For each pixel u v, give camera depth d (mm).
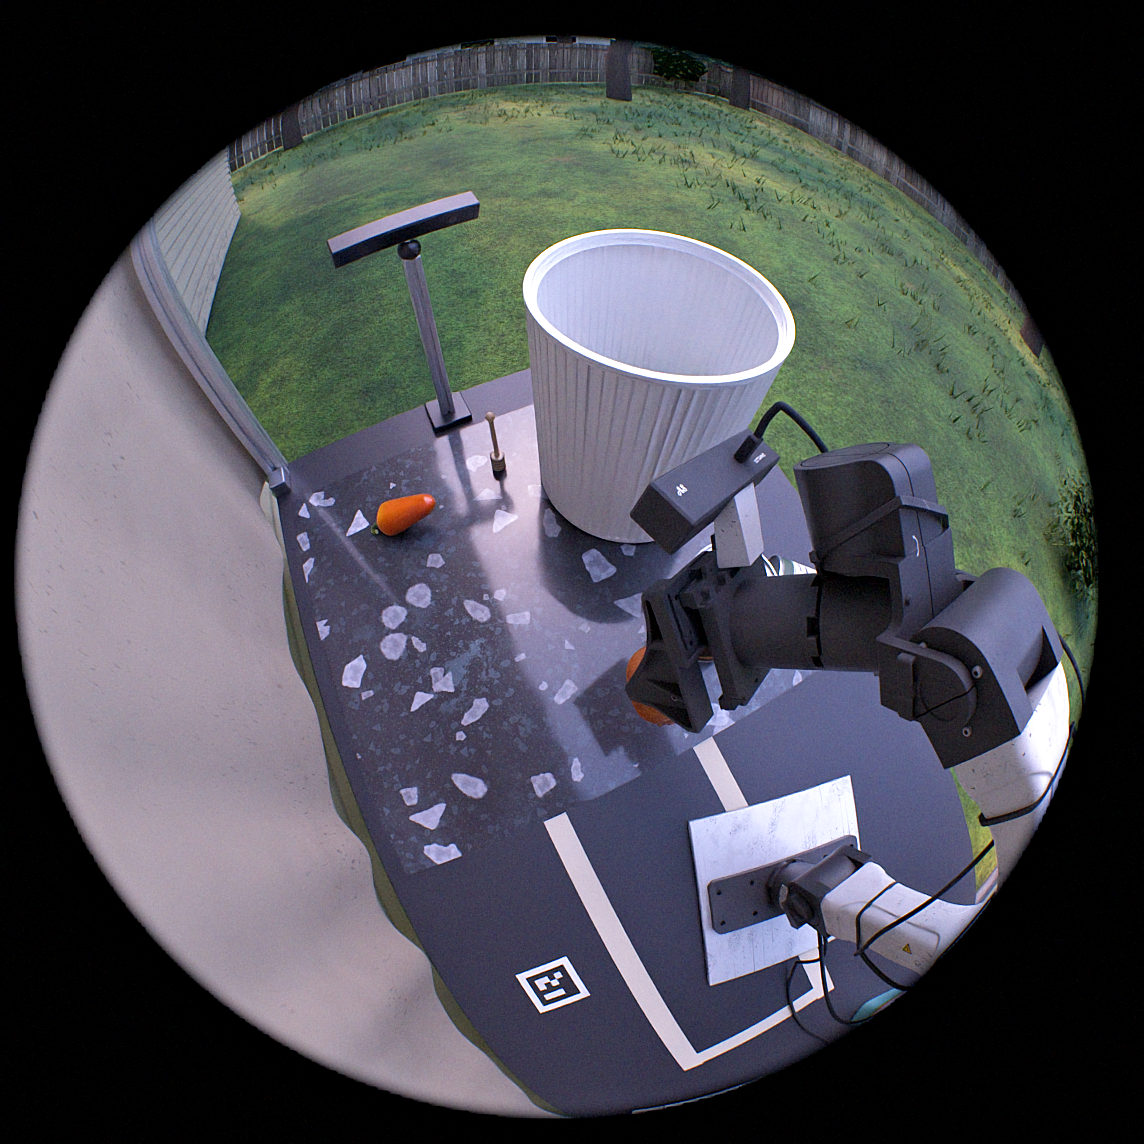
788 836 468
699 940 429
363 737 520
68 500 195
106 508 253
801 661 243
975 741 136
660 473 464
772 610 250
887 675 178
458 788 501
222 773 303
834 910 290
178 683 284
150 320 340
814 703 539
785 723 531
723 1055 345
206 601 391
